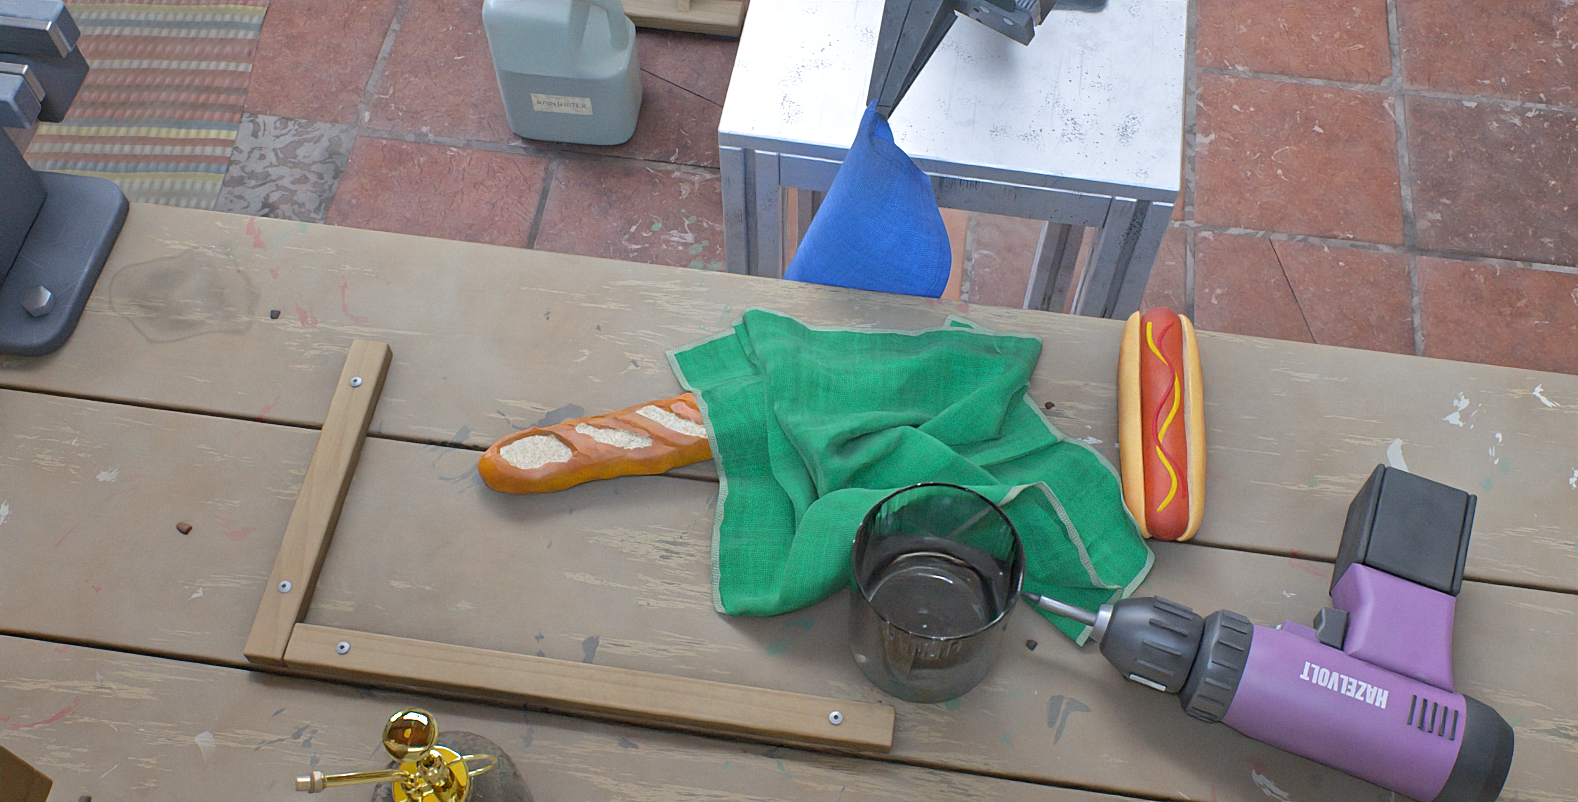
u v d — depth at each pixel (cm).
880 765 76.3
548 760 76.5
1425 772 71.6
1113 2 104.1
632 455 83.0
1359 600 76.3
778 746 77.6
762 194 103.2
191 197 205.9
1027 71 100.8
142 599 81.0
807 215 160.3
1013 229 203.6
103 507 83.9
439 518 83.5
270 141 211.7
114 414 87.0
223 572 81.8
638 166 209.4
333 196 206.7
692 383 87.5
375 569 81.9
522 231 203.4
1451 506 78.5
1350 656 74.4
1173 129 98.2
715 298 91.2
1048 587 80.8
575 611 80.7
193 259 92.7
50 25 85.9
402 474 85.0
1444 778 71.4
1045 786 75.8
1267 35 222.1
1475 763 71.0
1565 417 86.9
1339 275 199.6
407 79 217.6
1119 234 100.5
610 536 83.0
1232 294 198.0
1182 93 99.8
